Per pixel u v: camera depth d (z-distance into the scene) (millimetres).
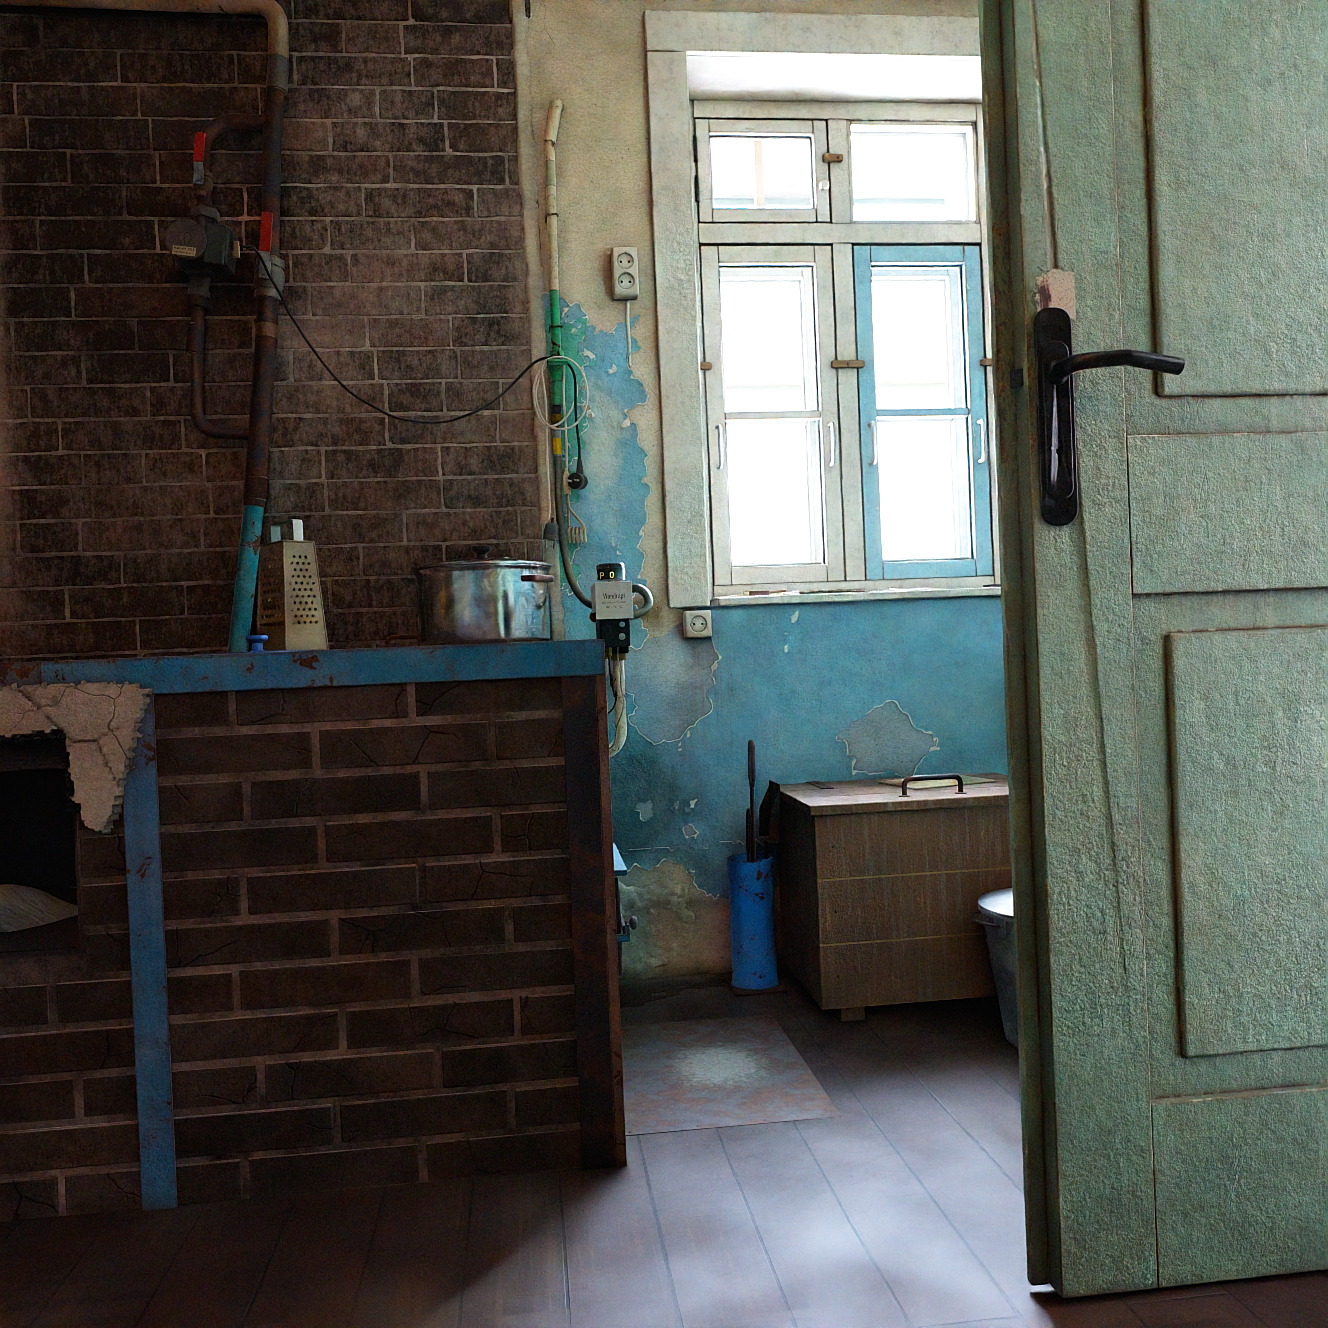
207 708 1597
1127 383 1282
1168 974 1292
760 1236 1446
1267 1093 1295
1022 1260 1364
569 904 1656
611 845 1654
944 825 2270
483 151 2560
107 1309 1342
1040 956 1285
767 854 2525
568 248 2582
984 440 2866
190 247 2317
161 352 2486
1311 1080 1313
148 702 1578
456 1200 1577
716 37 2597
